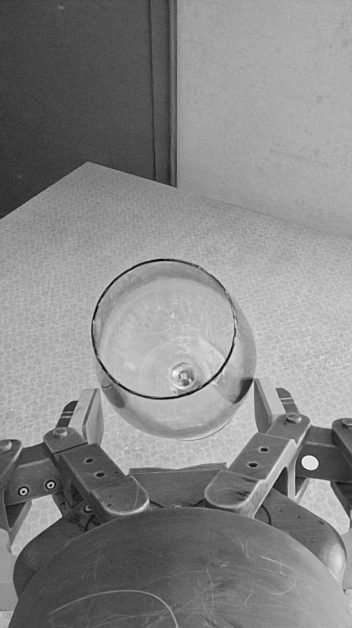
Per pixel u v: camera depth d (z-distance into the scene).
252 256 0.780
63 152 1.144
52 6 0.938
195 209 0.872
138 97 0.963
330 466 0.181
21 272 0.745
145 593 0.083
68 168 1.166
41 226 0.829
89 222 0.839
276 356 0.635
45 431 0.553
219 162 0.944
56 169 1.187
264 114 0.847
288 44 0.764
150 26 0.869
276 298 0.712
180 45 0.847
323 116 0.801
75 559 0.098
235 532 0.098
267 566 0.092
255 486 0.138
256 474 0.147
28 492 0.180
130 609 0.081
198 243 0.802
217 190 0.983
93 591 0.087
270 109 0.837
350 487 0.179
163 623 0.078
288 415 0.187
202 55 0.839
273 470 0.150
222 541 0.095
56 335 0.655
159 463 0.527
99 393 0.227
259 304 0.703
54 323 0.671
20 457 0.178
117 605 0.082
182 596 0.082
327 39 0.734
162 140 0.983
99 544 0.098
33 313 0.684
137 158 1.051
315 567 0.102
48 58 1.012
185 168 0.989
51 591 0.094
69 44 0.969
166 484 0.156
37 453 0.184
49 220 0.842
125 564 0.090
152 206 0.877
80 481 0.149
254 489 0.137
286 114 0.829
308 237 0.818
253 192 0.946
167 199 0.893
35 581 0.103
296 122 0.828
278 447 0.160
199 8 0.797
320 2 0.711
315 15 0.724
